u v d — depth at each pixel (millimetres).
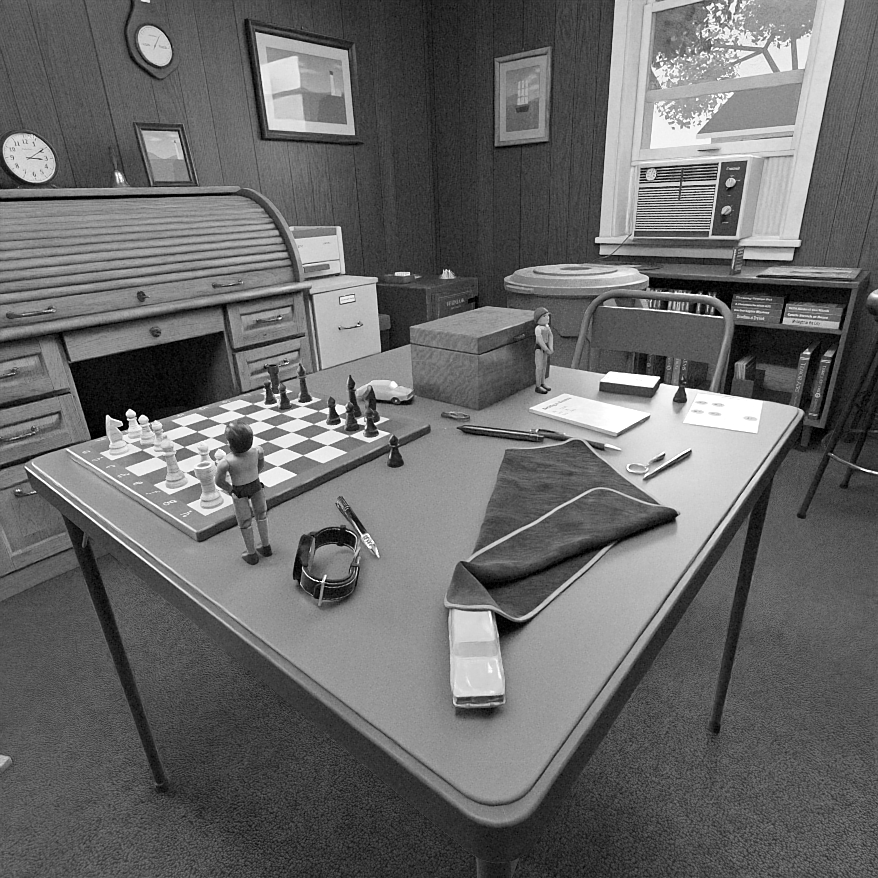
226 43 2430
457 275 3675
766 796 1052
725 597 1564
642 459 757
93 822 1054
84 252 1684
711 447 784
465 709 399
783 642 1403
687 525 605
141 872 971
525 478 703
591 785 1084
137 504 694
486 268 3516
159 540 616
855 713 1209
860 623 1454
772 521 1908
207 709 1281
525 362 1029
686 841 985
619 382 1004
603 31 2672
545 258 3238
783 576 1639
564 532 591
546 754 364
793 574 1645
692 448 783
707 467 728
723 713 1221
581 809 1042
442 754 367
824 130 2276
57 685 1362
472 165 3347
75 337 1654
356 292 2474
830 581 1611
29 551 1688
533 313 1061
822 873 931
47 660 1440
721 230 2529
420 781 357
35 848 1014
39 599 1668
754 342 2661
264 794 1091
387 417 898
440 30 3201
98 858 995
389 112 3177
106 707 1296
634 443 805
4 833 1041
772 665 1337
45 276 1602
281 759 1159
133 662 1422
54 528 1729
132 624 1553
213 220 2013
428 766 362
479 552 556
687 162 2530
